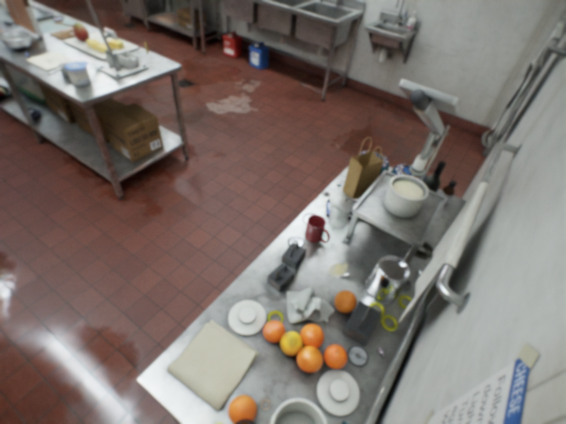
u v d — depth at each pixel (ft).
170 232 8.152
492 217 3.325
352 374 3.555
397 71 13.140
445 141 12.178
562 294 1.193
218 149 10.687
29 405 5.408
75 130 9.652
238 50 15.752
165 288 7.080
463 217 3.181
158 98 12.630
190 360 3.497
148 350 6.163
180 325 6.545
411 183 4.539
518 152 3.992
